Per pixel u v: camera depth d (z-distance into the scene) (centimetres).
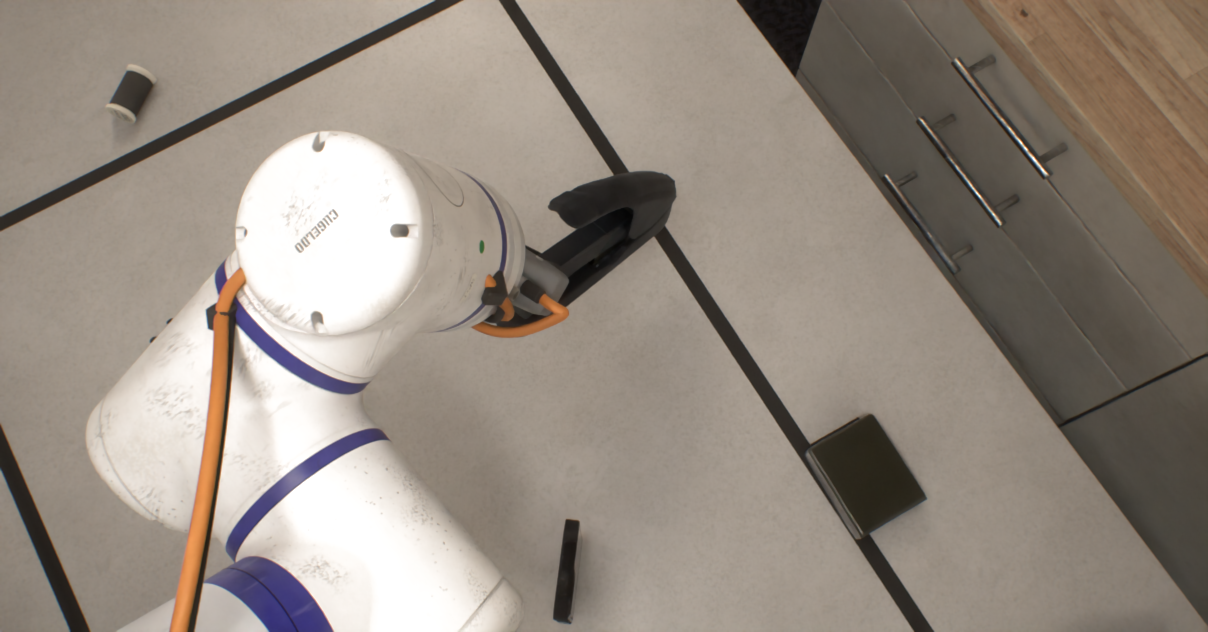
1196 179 102.2
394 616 49.3
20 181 108.3
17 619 95.0
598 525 97.3
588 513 97.6
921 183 146.7
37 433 100.2
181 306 104.1
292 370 52.3
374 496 51.8
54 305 104.2
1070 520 97.2
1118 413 131.8
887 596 95.2
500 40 113.1
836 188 107.6
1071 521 97.2
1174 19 107.7
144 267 105.3
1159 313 114.5
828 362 102.0
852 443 96.7
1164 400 121.8
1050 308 133.5
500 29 113.6
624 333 103.0
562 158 108.8
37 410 100.9
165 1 114.8
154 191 107.9
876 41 138.2
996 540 96.7
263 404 52.6
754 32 113.3
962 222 142.1
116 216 107.1
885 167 153.7
